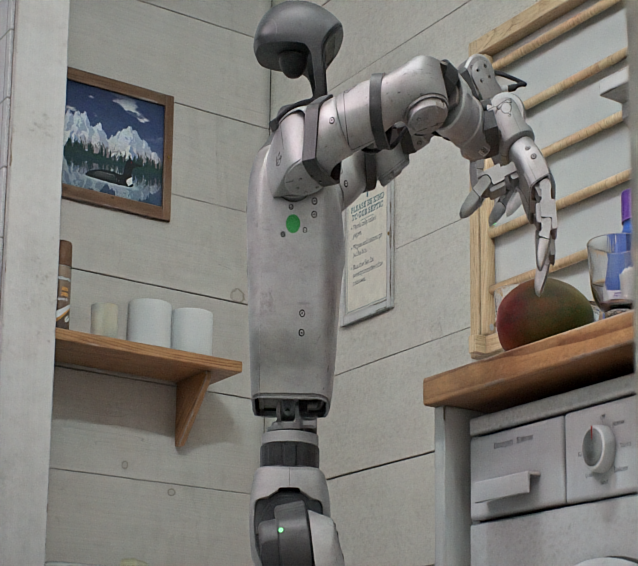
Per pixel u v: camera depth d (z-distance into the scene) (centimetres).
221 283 412.3
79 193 390.7
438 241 354.7
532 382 219.8
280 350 215.8
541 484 217.0
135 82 406.4
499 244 333.3
